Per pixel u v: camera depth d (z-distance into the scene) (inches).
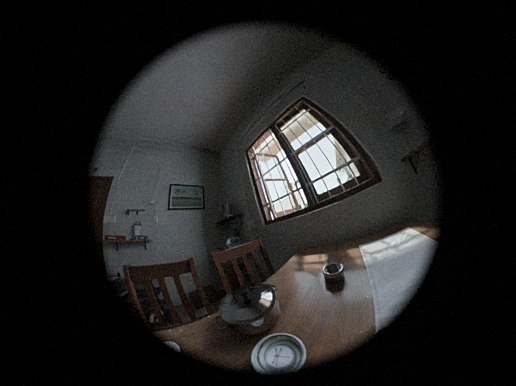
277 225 31.77
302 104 26.60
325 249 16.79
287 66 23.02
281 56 16.92
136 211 22.52
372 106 8.63
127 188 19.87
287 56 16.71
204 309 21.28
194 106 33.87
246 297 6.07
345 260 9.77
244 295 5.95
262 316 3.84
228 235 59.10
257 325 3.26
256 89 36.73
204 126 50.51
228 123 56.06
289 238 28.16
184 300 7.59
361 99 10.03
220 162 76.51
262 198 40.62
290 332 2.74
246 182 45.35
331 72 12.17
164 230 32.10
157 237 27.81
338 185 21.59
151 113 20.23
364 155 14.33
